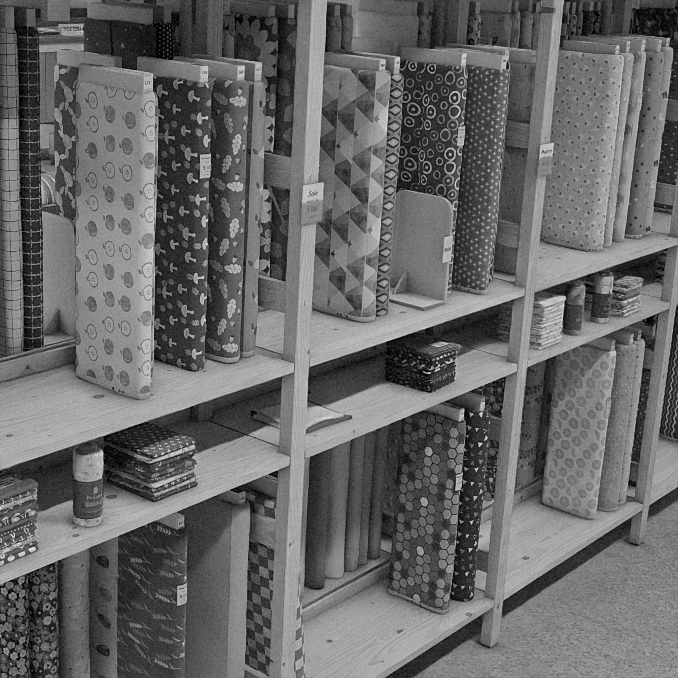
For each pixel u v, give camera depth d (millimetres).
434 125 3061
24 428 2207
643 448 4157
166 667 2702
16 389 2385
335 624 3367
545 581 3978
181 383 2464
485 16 3580
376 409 2964
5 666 2754
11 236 2414
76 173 2352
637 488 4199
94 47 2640
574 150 3658
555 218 3737
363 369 3229
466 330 3596
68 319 2672
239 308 2565
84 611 2840
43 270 2693
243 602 2800
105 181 2301
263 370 2561
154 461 2408
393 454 3741
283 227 3016
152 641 2713
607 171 3634
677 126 4218
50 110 10155
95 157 2307
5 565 2163
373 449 3595
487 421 3374
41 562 2201
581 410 3993
